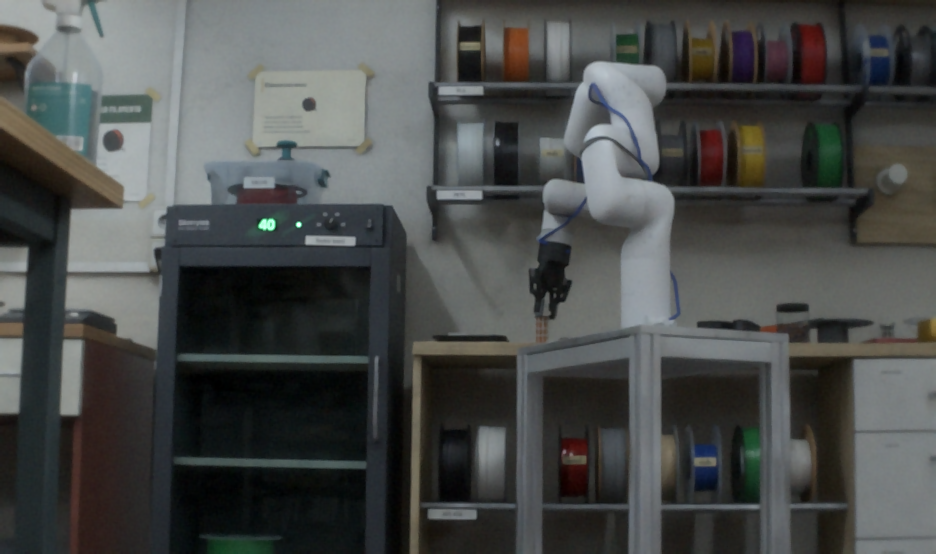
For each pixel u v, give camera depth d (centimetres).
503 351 284.3
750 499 284.3
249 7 341.9
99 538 279.3
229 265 291.5
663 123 330.4
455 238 329.0
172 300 291.1
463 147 310.0
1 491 325.9
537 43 335.6
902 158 323.3
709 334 220.5
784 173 326.6
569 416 320.5
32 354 147.6
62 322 151.0
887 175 315.2
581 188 284.4
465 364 308.5
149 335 329.9
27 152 130.2
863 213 321.7
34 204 143.1
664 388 320.2
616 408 320.1
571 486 287.5
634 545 211.7
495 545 316.7
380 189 332.1
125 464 299.1
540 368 248.5
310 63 338.4
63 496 324.8
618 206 238.4
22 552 144.1
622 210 239.1
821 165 304.3
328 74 336.8
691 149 321.5
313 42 339.3
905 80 311.9
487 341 287.8
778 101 321.3
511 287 326.3
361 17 339.6
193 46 341.2
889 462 275.6
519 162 308.0
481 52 313.8
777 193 305.9
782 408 225.1
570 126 274.2
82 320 274.4
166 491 284.5
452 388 323.3
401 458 315.6
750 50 311.0
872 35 314.6
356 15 339.7
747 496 283.7
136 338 329.9
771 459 223.1
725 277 323.5
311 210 292.9
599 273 325.5
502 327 324.9
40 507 144.8
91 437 275.3
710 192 306.9
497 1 338.0
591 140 244.2
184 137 337.4
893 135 326.4
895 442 276.1
